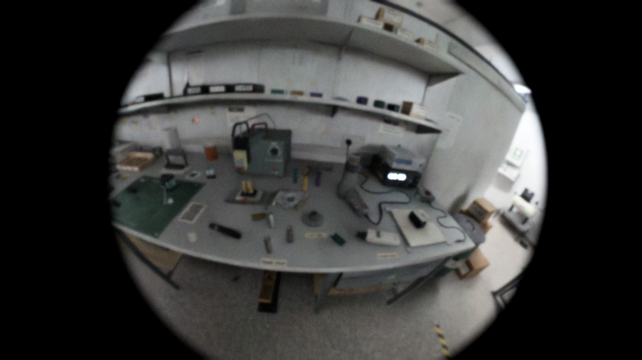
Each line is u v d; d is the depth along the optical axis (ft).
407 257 1.373
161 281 2.286
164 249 2.588
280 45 2.059
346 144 3.015
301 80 2.436
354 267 1.256
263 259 1.184
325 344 2.204
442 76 2.089
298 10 1.236
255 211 1.681
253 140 1.743
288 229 1.292
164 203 1.385
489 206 3.531
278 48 2.084
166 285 2.273
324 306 2.989
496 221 6.575
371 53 2.224
